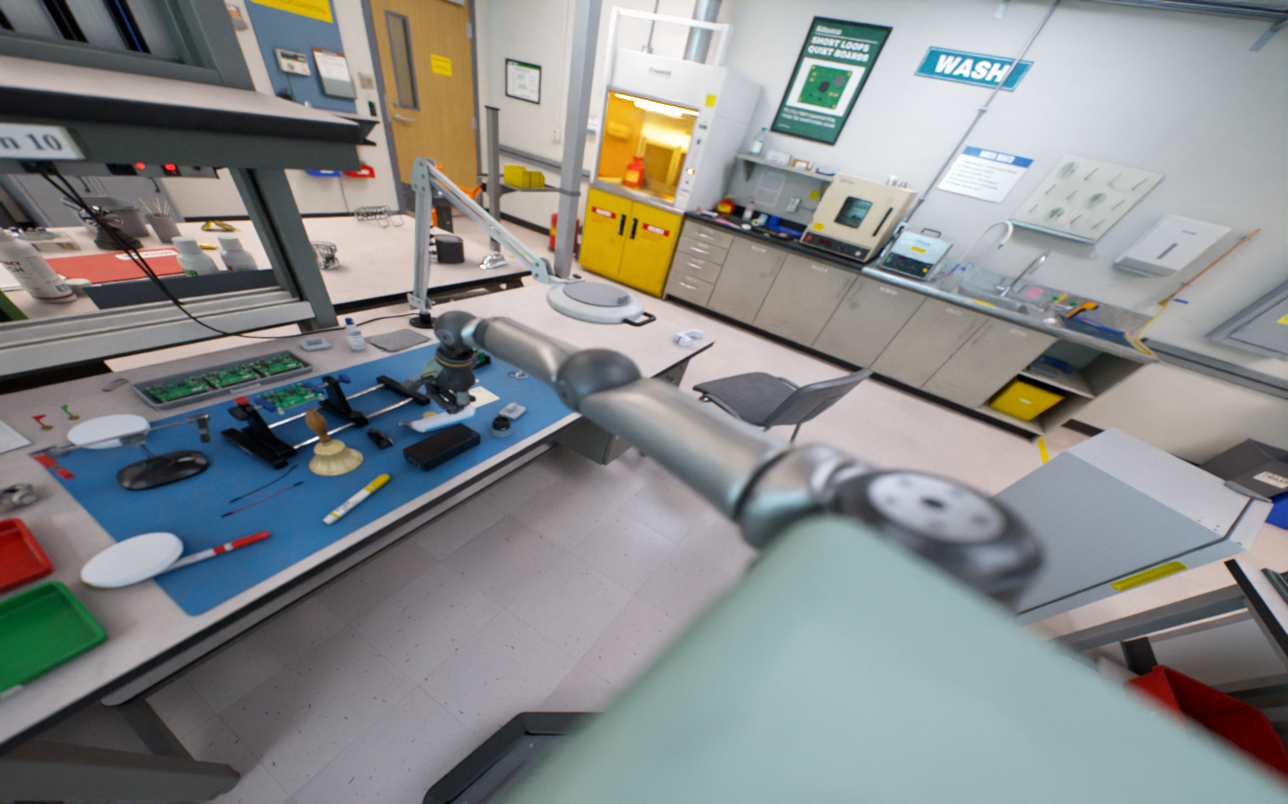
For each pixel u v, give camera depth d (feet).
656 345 4.828
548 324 4.725
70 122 1.643
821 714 0.360
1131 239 8.668
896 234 10.272
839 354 11.029
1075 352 10.090
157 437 2.500
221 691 3.480
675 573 5.228
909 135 9.477
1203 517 3.860
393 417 3.027
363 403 3.084
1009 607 0.661
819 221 9.809
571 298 2.759
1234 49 6.924
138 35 2.527
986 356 9.386
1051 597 4.822
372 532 2.283
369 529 2.294
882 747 0.349
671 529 5.777
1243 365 8.866
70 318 2.853
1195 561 3.837
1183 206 8.092
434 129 13.469
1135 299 9.126
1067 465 4.432
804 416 5.605
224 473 2.392
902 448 8.669
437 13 11.753
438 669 3.907
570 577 4.910
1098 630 4.448
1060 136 8.376
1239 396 9.155
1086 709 0.411
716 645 0.403
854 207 10.363
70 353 2.664
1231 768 0.393
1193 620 3.859
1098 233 8.816
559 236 5.762
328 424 2.850
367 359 3.538
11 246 3.017
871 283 9.725
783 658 0.393
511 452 2.981
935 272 10.599
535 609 4.530
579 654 4.250
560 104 13.068
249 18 9.266
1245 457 8.987
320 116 2.292
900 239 9.341
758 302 11.347
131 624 1.743
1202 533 3.763
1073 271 9.371
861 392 10.433
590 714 3.359
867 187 9.000
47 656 1.604
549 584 4.790
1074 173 8.518
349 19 10.493
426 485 2.598
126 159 1.801
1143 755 0.385
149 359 6.482
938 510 0.780
